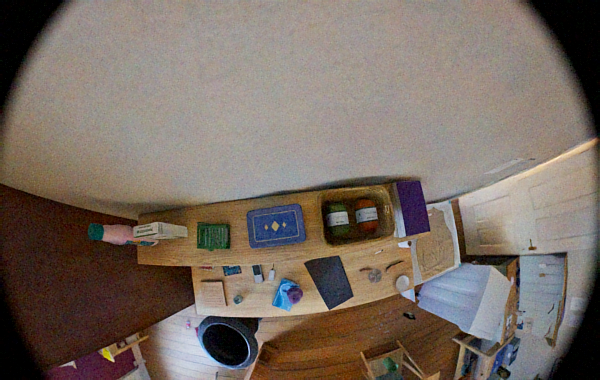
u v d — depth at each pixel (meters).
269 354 1.373
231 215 0.526
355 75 0.139
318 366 1.398
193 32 0.074
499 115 0.151
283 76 0.138
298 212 0.456
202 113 0.165
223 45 0.093
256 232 0.444
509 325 0.666
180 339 1.455
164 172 0.277
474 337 1.133
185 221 0.523
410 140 0.270
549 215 0.460
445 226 1.169
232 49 0.099
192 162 0.267
